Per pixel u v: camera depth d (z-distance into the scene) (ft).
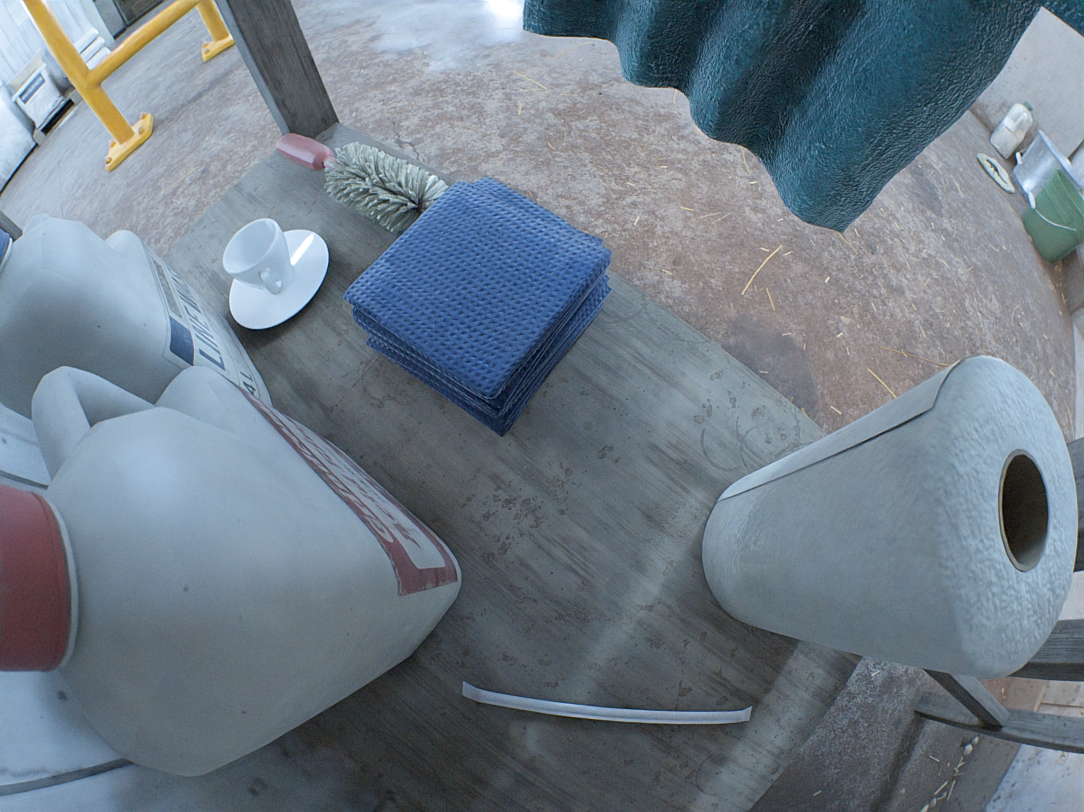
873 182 0.690
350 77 3.044
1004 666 0.248
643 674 0.937
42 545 0.165
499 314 0.975
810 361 2.085
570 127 2.651
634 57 0.771
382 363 1.197
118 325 0.564
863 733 1.465
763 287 2.225
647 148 2.577
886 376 2.054
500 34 3.183
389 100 2.853
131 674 0.200
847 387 2.037
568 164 2.523
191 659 0.230
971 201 2.617
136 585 0.223
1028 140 2.781
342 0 3.937
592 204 2.409
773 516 0.681
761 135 0.820
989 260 2.383
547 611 0.992
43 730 0.245
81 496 0.231
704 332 2.139
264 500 0.374
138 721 0.197
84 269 0.464
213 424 0.534
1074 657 0.360
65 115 4.683
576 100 2.763
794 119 0.715
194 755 0.235
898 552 0.356
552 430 1.129
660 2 0.614
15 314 0.353
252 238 1.162
